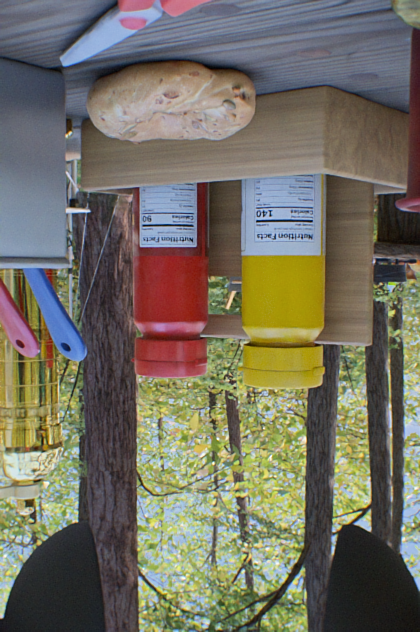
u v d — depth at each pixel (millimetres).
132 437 9389
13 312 517
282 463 26484
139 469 40353
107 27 358
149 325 603
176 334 604
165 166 571
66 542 124
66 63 425
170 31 390
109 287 9233
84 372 9463
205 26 382
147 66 441
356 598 115
